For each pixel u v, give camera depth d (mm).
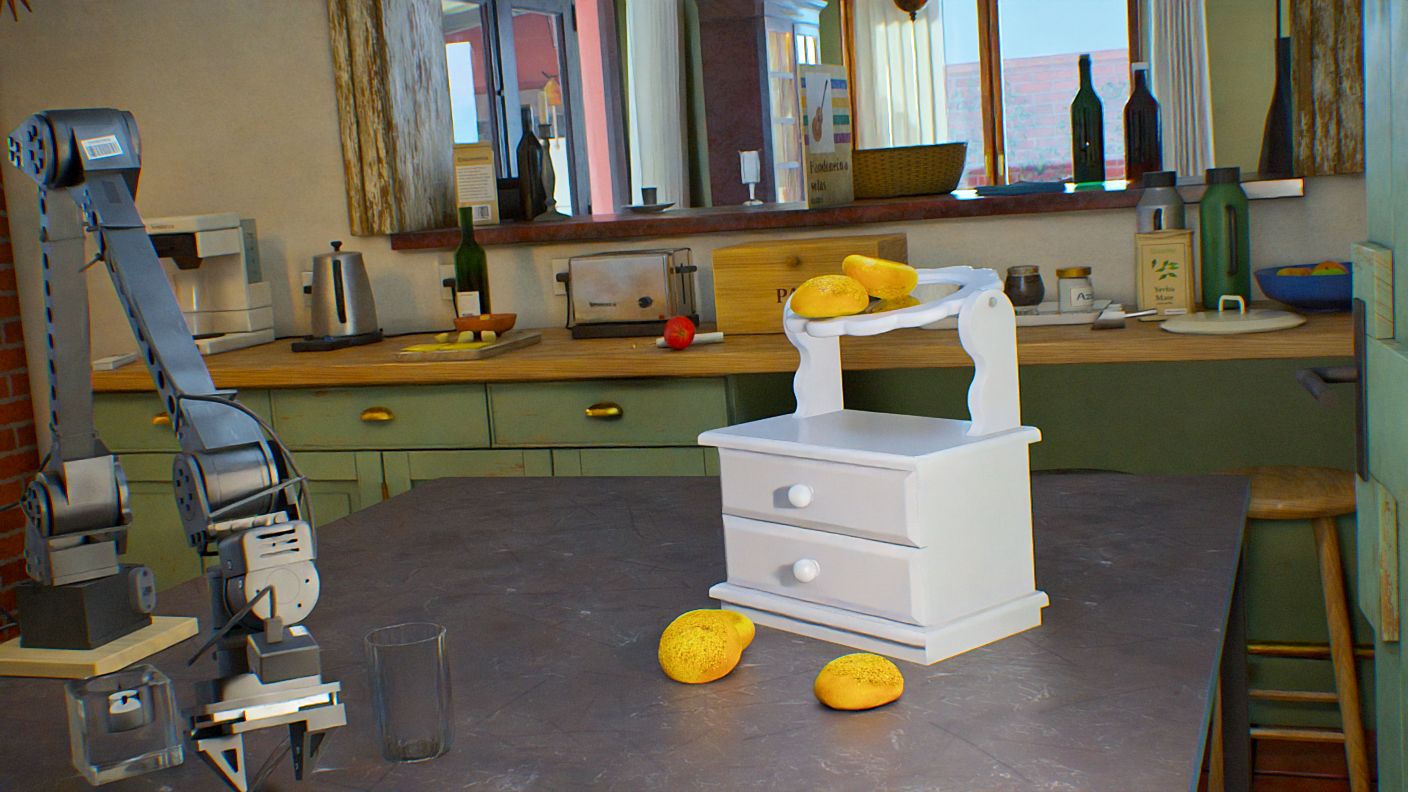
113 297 4397
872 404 3730
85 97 4330
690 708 1434
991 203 3552
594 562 1994
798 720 1384
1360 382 1568
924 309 1556
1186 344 2894
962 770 1248
